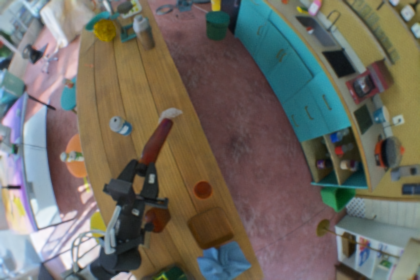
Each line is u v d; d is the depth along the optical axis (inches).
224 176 61.29
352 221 48.76
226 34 74.33
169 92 28.52
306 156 58.85
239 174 61.45
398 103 20.39
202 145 26.81
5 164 32.36
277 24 41.21
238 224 24.44
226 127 64.76
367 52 25.48
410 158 17.94
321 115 41.91
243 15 54.90
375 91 24.55
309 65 38.46
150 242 23.59
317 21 35.78
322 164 52.56
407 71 12.54
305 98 46.55
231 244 23.62
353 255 44.52
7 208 27.85
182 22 76.20
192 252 23.41
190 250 23.48
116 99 28.30
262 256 54.75
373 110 29.99
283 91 57.87
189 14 77.56
